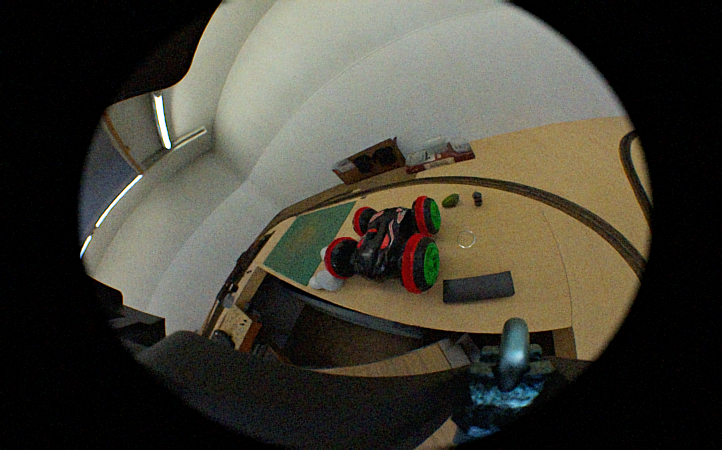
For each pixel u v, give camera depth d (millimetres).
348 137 716
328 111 610
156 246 599
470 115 440
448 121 500
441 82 370
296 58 382
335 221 645
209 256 1003
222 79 429
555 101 190
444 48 243
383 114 566
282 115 688
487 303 162
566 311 66
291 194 1335
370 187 714
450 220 329
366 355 852
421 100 463
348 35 273
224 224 1192
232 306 604
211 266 991
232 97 585
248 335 473
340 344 1033
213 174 1150
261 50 318
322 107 596
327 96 540
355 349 937
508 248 201
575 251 104
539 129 309
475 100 379
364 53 346
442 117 495
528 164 275
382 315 245
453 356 464
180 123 459
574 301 65
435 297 222
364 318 652
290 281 494
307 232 728
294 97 580
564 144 204
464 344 537
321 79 480
